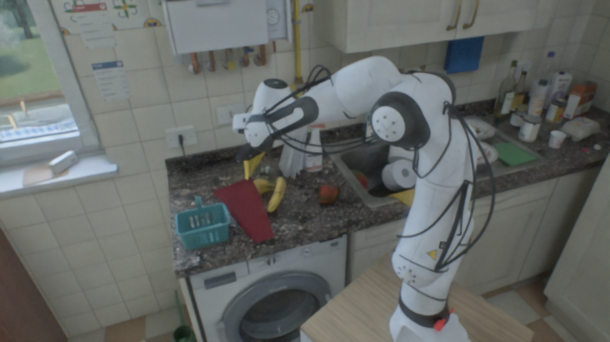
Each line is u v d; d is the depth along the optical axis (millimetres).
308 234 1330
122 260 1869
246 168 1241
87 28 1330
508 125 1970
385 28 1343
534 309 2088
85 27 1327
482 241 1781
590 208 1658
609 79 2035
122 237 1804
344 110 837
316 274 1553
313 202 1477
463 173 728
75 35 1330
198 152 1711
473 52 1852
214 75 1560
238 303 1432
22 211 1582
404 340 1011
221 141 1722
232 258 1258
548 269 2149
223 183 1594
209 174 1652
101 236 1764
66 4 1276
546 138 1850
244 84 1622
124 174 1648
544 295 2162
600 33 2033
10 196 1535
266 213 1298
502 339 1037
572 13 2022
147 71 1468
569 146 1784
